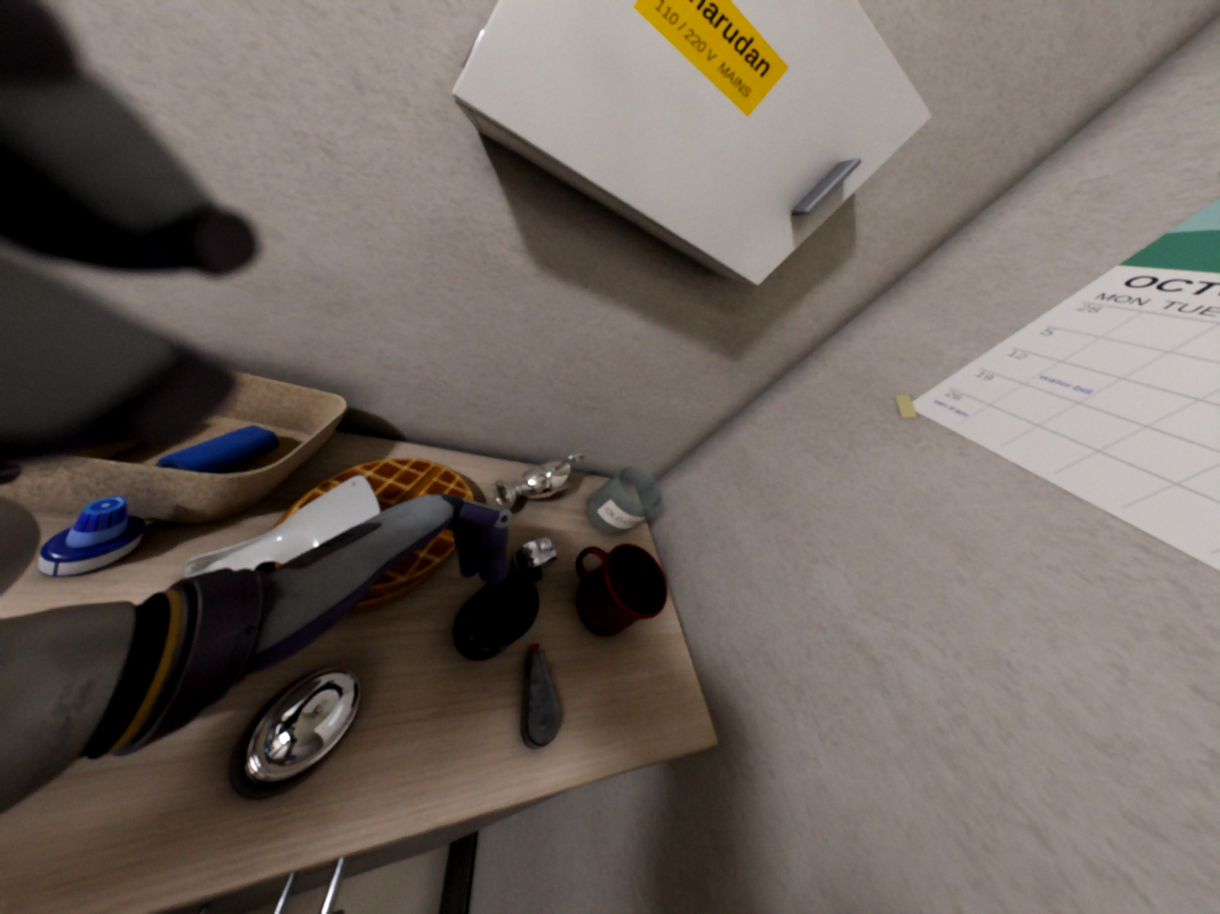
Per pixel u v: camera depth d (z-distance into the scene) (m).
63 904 0.147
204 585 0.135
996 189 0.447
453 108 0.284
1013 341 0.358
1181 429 0.252
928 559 0.318
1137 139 0.372
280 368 0.382
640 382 0.513
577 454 0.478
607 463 0.611
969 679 0.264
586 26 0.211
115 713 0.106
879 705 0.292
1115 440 0.272
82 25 0.221
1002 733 0.241
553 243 0.366
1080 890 0.195
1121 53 0.378
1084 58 0.372
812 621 0.360
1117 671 0.221
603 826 0.407
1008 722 0.241
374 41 0.253
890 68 0.261
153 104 0.248
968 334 0.395
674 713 0.325
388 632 0.279
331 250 0.326
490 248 0.355
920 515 0.340
